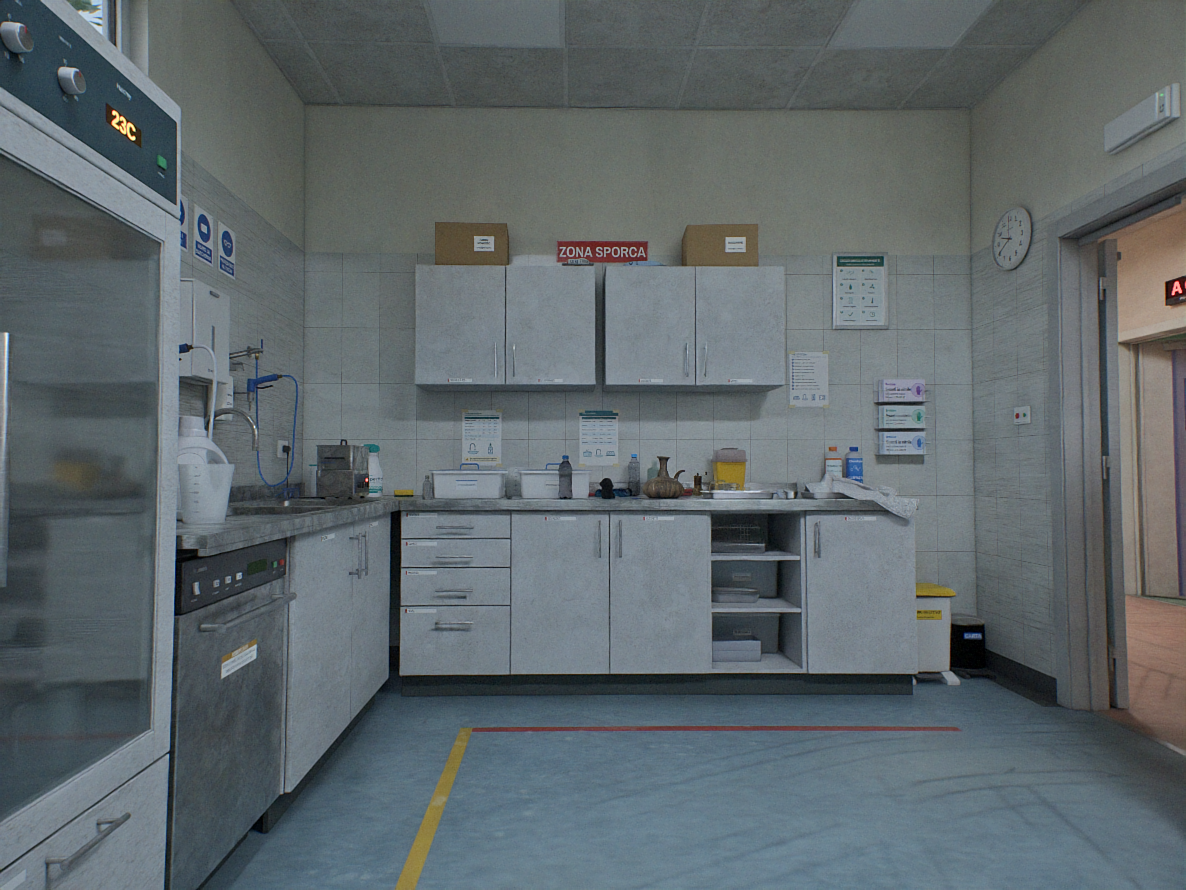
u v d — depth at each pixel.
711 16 3.339
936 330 4.168
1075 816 2.338
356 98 4.069
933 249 4.185
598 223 4.154
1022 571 3.714
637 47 3.572
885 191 4.191
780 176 4.182
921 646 3.785
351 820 2.281
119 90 1.409
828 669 3.480
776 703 3.406
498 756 2.774
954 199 4.196
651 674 3.524
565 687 3.514
